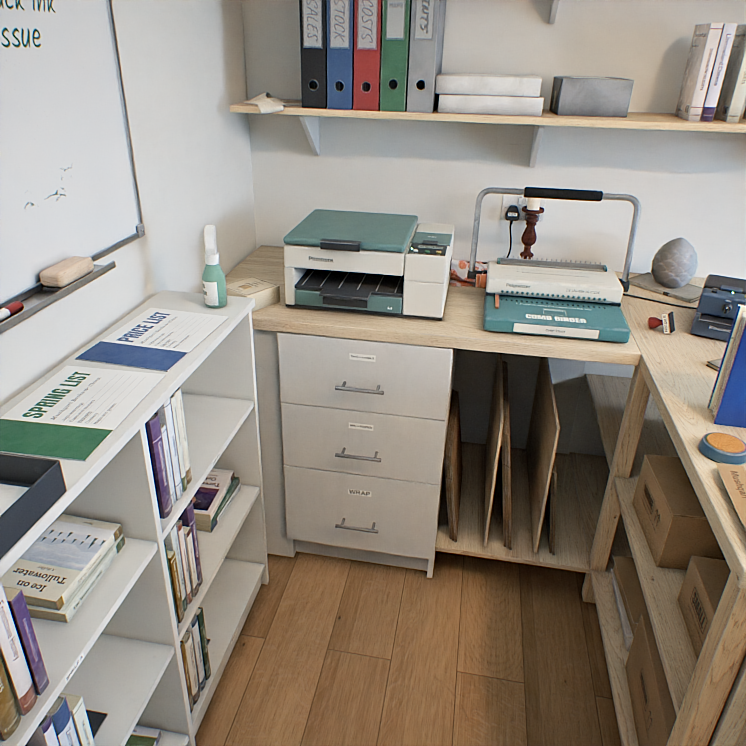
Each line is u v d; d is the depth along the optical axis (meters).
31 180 1.180
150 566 1.310
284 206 2.361
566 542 2.105
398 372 1.791
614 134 2.056
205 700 1.643
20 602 0.904
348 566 2.178
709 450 1.220
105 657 1.382
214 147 1.984
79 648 1.050
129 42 1.471
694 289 2.052
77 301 1.372
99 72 1.350
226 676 1.794
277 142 2.261
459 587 2.105
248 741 1.631
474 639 1.923
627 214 2.157
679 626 1.364
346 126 2.194
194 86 1.811
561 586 2.119
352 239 1.761
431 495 1.961
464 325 1.782
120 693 1.307
